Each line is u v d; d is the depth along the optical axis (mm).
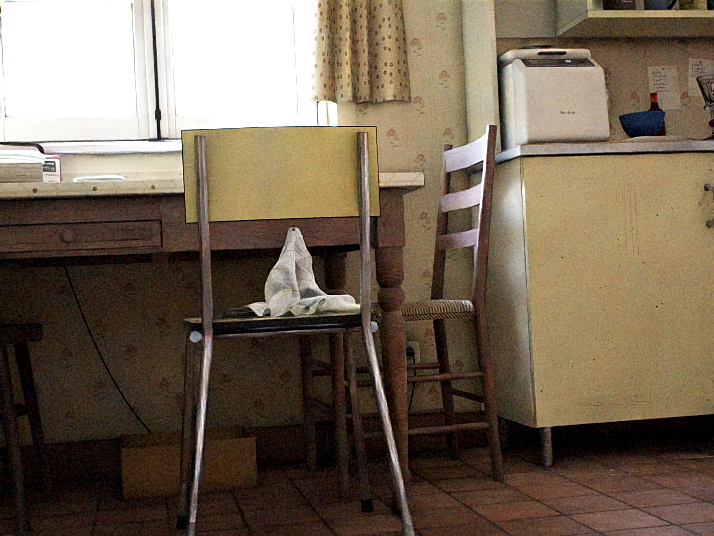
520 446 3142
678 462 2764
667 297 2818
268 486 2702
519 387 2842
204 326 1902
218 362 3021
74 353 2941
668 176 2828
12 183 2097
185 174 1878
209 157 1881
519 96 2845
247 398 3036
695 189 2843
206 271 1880
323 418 2902
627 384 2789
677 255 2827
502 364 2968
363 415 2920
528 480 2614
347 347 2304
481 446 3167
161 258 2572
